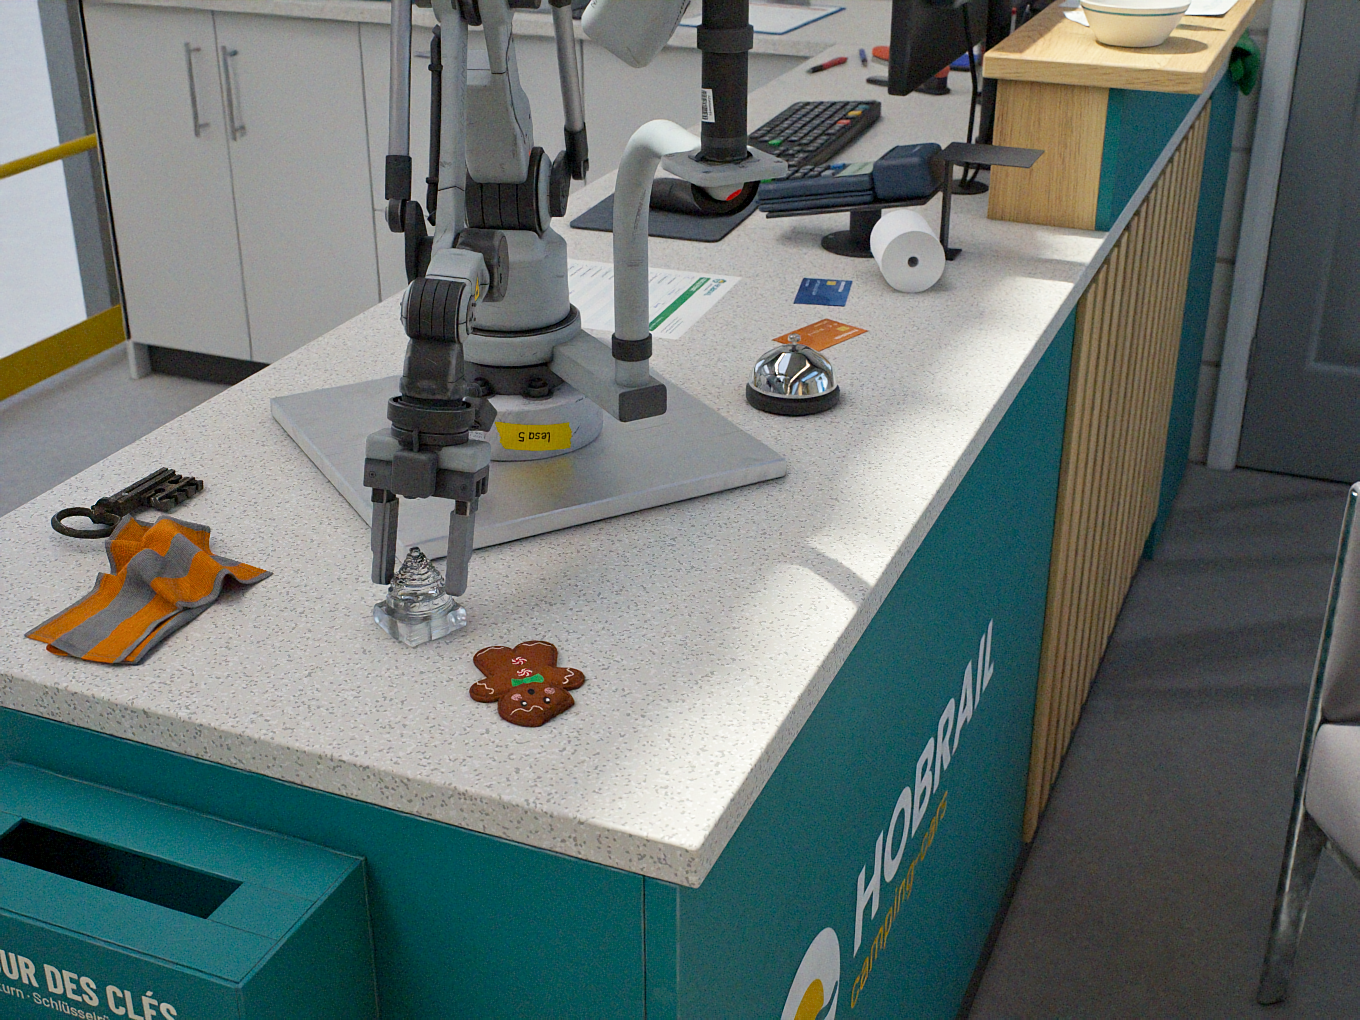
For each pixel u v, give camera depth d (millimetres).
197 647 1160
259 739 1063
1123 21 1988
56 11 4248
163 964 979
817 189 1939
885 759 1429
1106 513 2473
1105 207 2024
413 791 1029
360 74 3554
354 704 1095
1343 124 3300
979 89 2750
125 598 1212
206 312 3967
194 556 1220
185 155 3811
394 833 1050
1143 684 2868
